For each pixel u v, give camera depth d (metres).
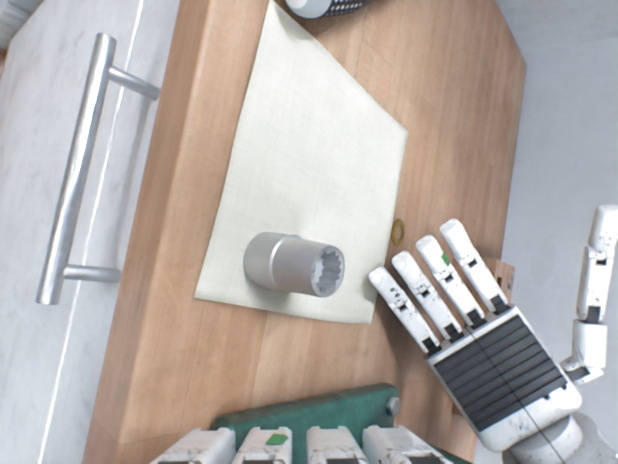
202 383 0.192
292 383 0.240
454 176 0.398
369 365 0.304
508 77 0.500
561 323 0.488
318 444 0.109
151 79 0.283
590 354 0.276
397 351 0.336
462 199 0.418
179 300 0.179
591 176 0.494
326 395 0.258
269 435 0.120
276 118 0.211
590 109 0.508
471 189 0.435
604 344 0.274
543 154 0.535
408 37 0.311
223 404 0.202
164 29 0.284
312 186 0.239
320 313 0.254
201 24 0.182
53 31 0.526
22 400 0.345
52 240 0.229
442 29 0.354
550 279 0.504
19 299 0.407
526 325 0.279
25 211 0.455
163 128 0.189
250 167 0.202
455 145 0.394
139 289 0.176
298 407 0.227
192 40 0.185
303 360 0.246
